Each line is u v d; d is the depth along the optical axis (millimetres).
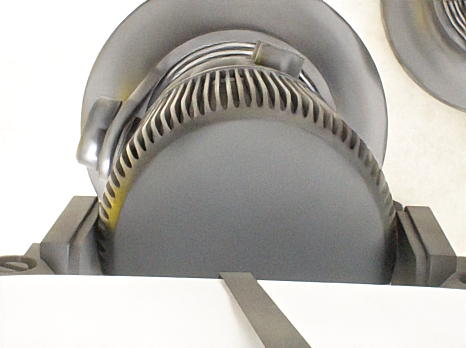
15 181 562
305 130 213
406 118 563
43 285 167
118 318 147
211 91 260
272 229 215
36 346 137
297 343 120
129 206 214
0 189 561
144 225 214
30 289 164
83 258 213
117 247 215
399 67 565
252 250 215
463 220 560
